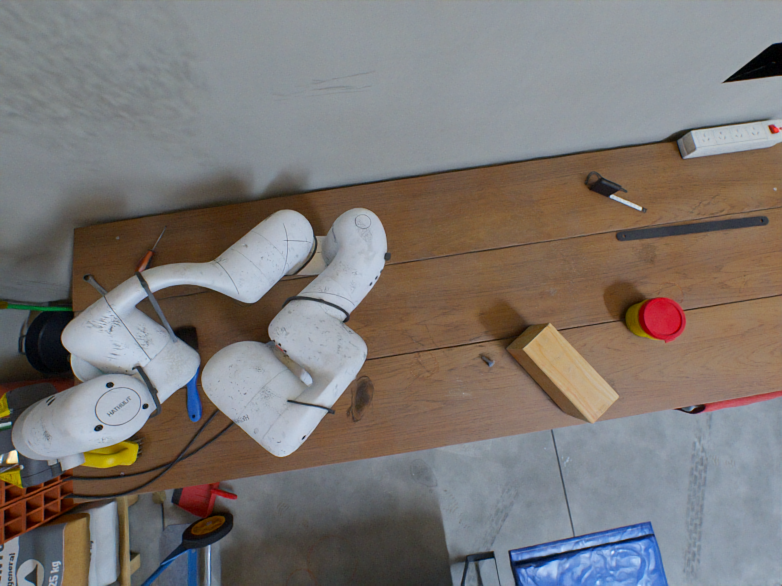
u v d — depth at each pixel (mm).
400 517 1366
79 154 526
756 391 671
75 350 304
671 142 763
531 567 1306
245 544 1353
